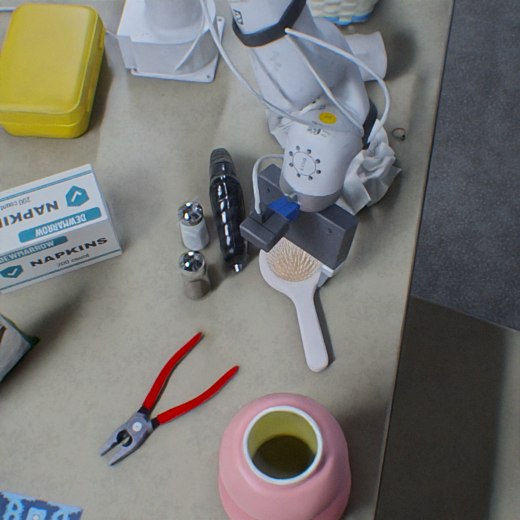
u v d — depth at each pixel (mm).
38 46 1203
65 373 1056
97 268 1122
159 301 1098
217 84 1258
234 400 1035
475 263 1937
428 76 1255
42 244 1037
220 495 910
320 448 780
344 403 1029
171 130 1221
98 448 1012
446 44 1286
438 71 1258
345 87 946
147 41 1200
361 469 992
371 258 1119
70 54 1195
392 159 1158
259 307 1091
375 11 1315
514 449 1282
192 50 1202
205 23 1213
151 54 1221
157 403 1035
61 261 1088
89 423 1026
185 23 1195
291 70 870
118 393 1042
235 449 795
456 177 2044
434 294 1904
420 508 1238
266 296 1097
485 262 1937
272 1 838
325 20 920
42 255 1059
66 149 1211
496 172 2047
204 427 1020
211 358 1060
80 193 1057
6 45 1207
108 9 1331
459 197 2018
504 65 2196
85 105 1186
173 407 1023
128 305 1096
